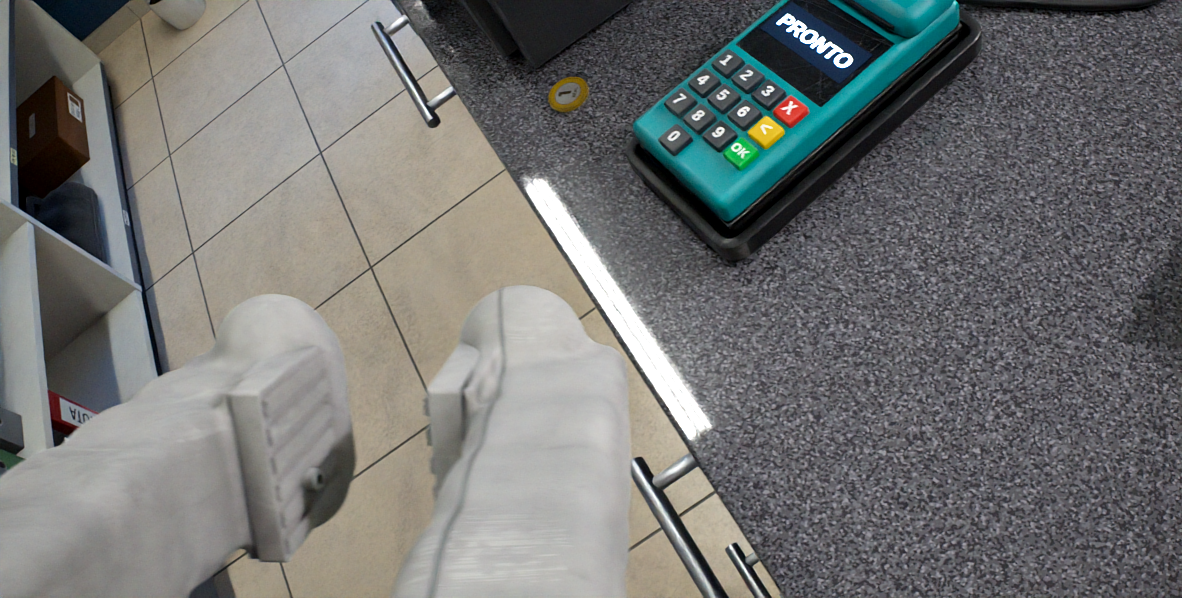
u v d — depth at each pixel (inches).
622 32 22.49
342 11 91.56
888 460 15.23
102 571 4.28
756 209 17.65
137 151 95.29
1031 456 14.27
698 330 17.84
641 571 52.79
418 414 64.25
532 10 21.27
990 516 14.11
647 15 22.44
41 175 89.79
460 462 4.64
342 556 61.18
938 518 14.44
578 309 63.13
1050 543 13.53
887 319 16.41
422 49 83.22
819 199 18.13
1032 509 13.89
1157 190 15.37
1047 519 13.72
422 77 81.39
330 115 84.02
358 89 84.18
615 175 20.44
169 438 5.20
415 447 63.04
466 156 74.31
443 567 3.55
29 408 56.51
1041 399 14.63
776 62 17.88
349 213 76.66
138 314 75.99
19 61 96.19
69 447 4.98
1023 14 18.22
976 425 14.89
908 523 14.60
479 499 4.21
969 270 16.20
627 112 21.18
